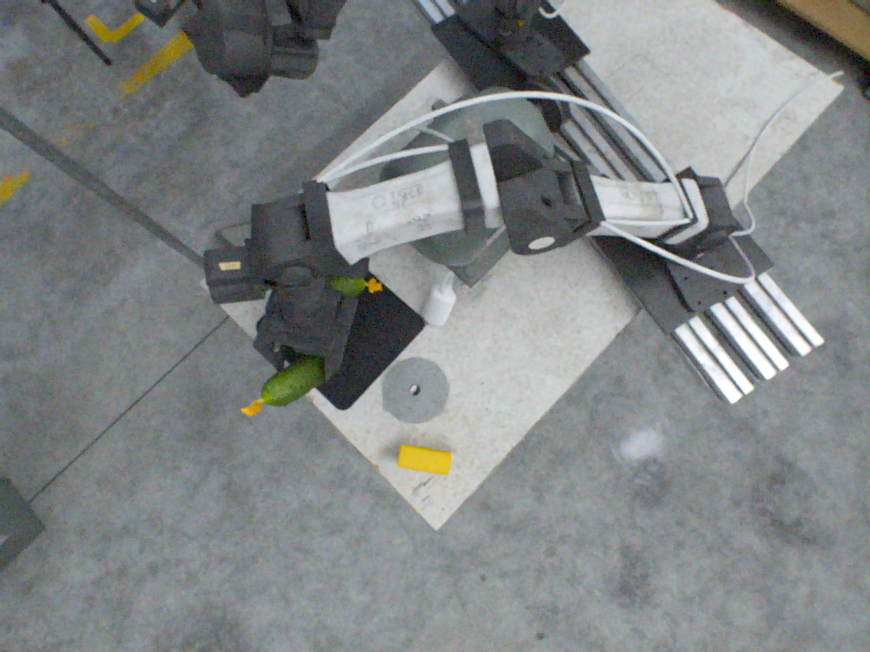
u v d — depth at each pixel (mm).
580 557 1373
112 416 1527
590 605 1345
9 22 1900
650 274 735
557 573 1367
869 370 1453
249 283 522
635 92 860
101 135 1764
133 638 1379
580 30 895
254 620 1375
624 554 1370
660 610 1334
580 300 779
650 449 1431
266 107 1758
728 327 718
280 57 531
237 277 520
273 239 476
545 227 473
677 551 1365
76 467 1496
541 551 1382
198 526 1440
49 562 1436
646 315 1522
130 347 1576
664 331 717
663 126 843
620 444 1438
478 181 441
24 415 1541
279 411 1506
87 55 1847
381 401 757
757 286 737
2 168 1751
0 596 1421
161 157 1731
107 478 1484
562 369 756
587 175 516
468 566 1381
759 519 1374
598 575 1361
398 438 743
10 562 1441
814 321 1493
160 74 1812
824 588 1328
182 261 1636
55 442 1516
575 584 1358
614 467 1424
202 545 1427
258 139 1730
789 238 1557
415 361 761
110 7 1894
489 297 787
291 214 481
